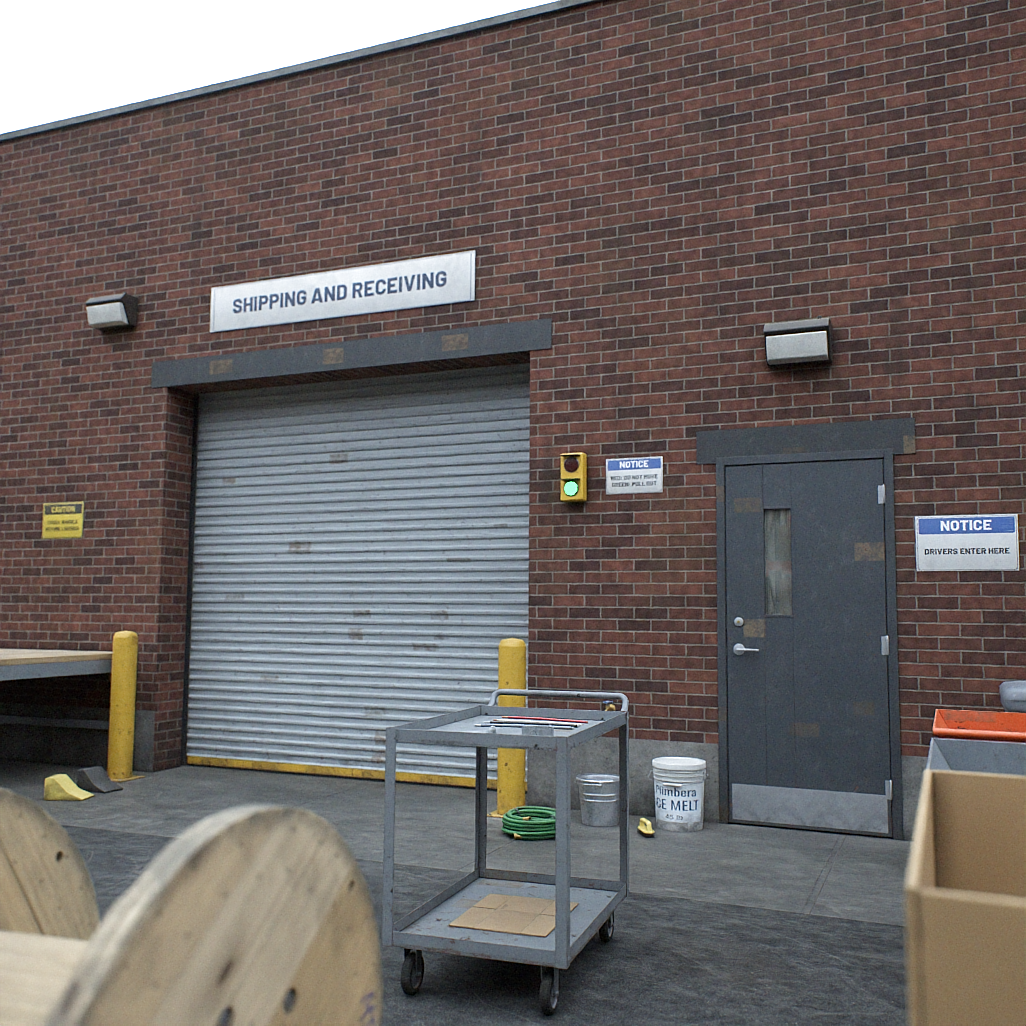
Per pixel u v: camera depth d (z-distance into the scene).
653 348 6.261
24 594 8.167
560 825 3.061
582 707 6.255
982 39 5.661
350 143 7.275
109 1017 1.259
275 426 7.795
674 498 6.133
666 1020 3.056
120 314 7.802
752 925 3.979
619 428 6.306
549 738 3.098
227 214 7.665
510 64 6.815
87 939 2.127
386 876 3.232
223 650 7.806
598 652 6.243
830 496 5.778
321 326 7.248
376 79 7.231
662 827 5.691
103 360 8.038
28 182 8.520
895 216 5.763
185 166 7.864
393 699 7.209
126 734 7.219
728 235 6.133
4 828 1.930
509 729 3.585
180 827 5.662
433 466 7.227
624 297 6.363
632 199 6.395
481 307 6.755
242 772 7.541
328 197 7.314
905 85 5.801
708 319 6.140
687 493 6.104
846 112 5.918
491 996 3.230
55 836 2.049
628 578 6.206
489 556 6.994
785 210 6.010
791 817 5.721
